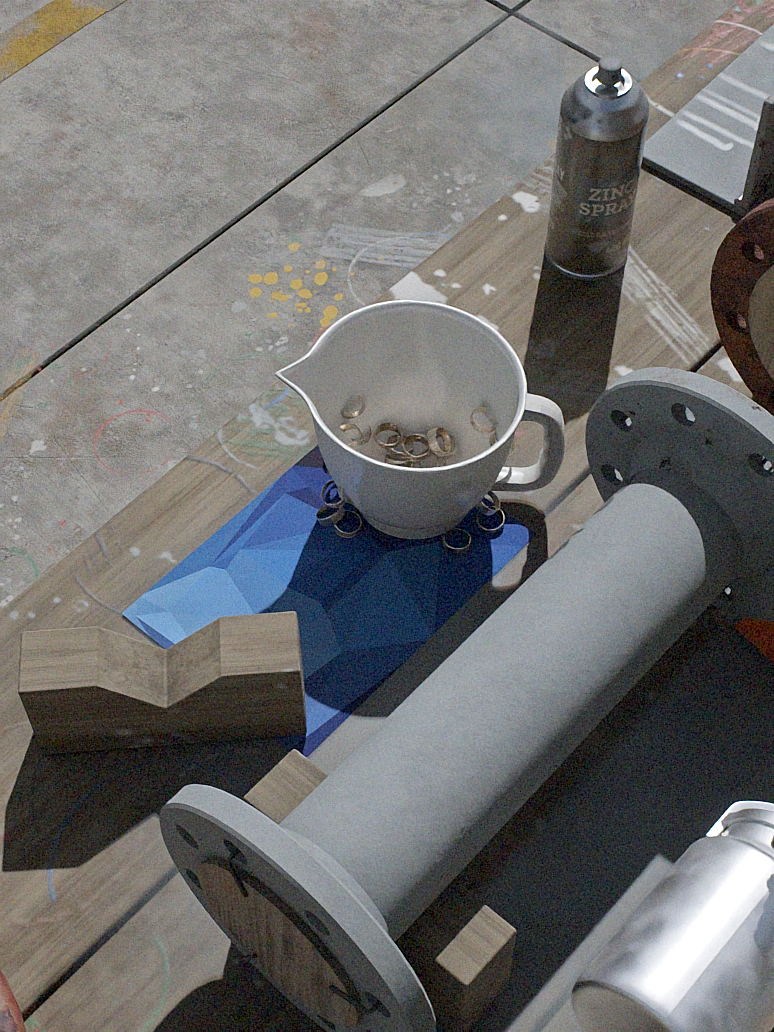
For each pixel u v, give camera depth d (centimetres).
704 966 91.3
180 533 120.5
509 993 101.1
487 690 95.6
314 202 247.4
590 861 105.8
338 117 257.9
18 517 215.0
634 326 131.6
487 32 270.3
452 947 94.2
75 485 217.9
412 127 256.6
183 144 254.6
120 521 121.1
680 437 105.3
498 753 94.2
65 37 268.7
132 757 110.3
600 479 114.6
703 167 140.7
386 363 120.6
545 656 97.0
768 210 111.0
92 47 267.5
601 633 98.4
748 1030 91.6
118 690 104.6
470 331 117.1
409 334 119.0
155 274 239.2
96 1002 100.9
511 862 105.8
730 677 113.6
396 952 84.4
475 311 132.6
